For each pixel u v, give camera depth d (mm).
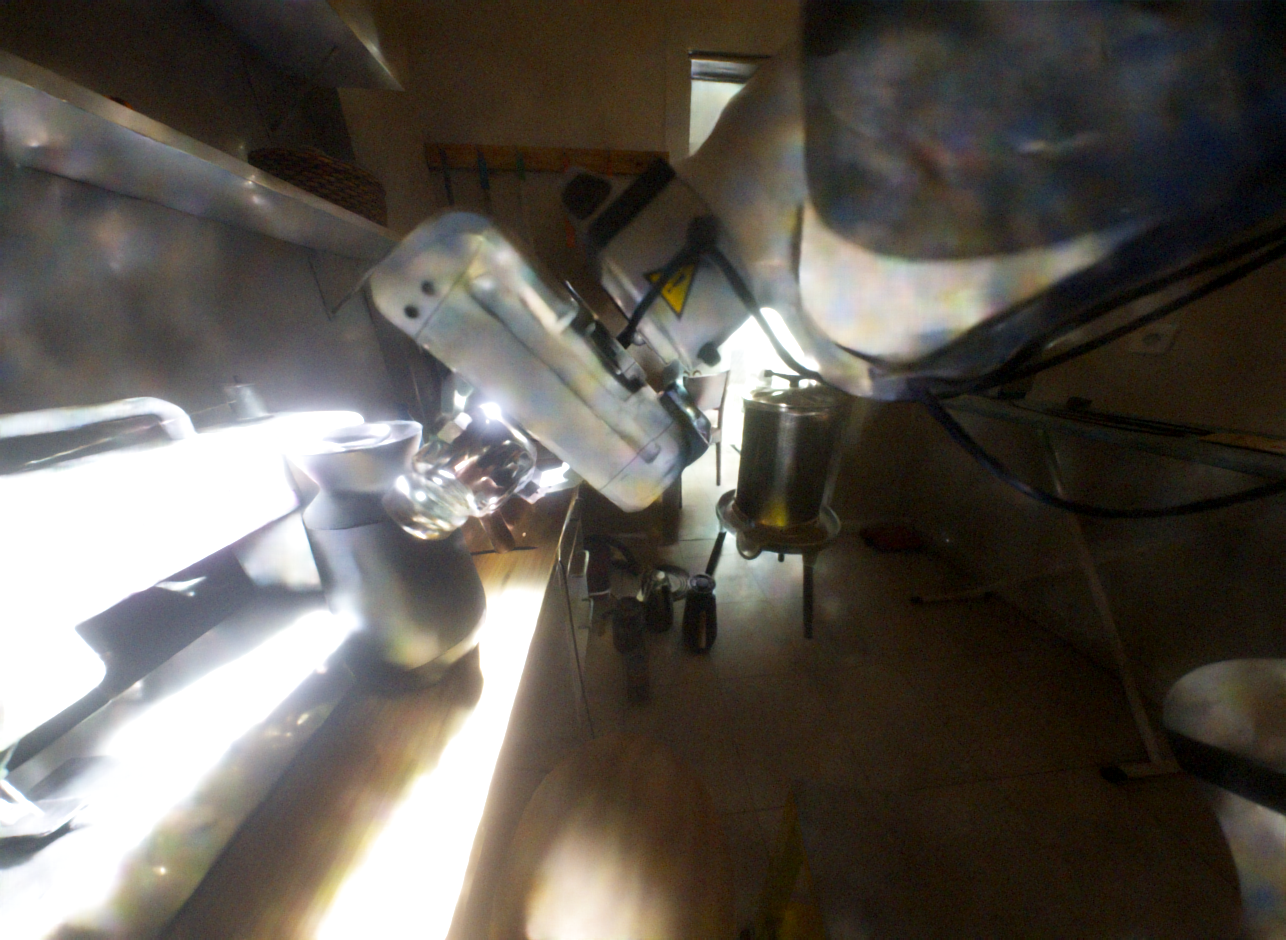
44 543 195
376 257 794
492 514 389
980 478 1536
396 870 239
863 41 57
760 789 845
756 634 1283
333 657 338
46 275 380
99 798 224
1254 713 180
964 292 83
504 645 413
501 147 1161
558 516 709
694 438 233
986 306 86
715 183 139
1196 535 826
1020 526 1387
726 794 836
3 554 181
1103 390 1134
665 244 143
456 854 246
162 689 294
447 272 152
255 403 363
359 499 277
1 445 349
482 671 381
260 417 368
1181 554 987
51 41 390
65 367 391
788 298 162
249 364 585
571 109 1156
